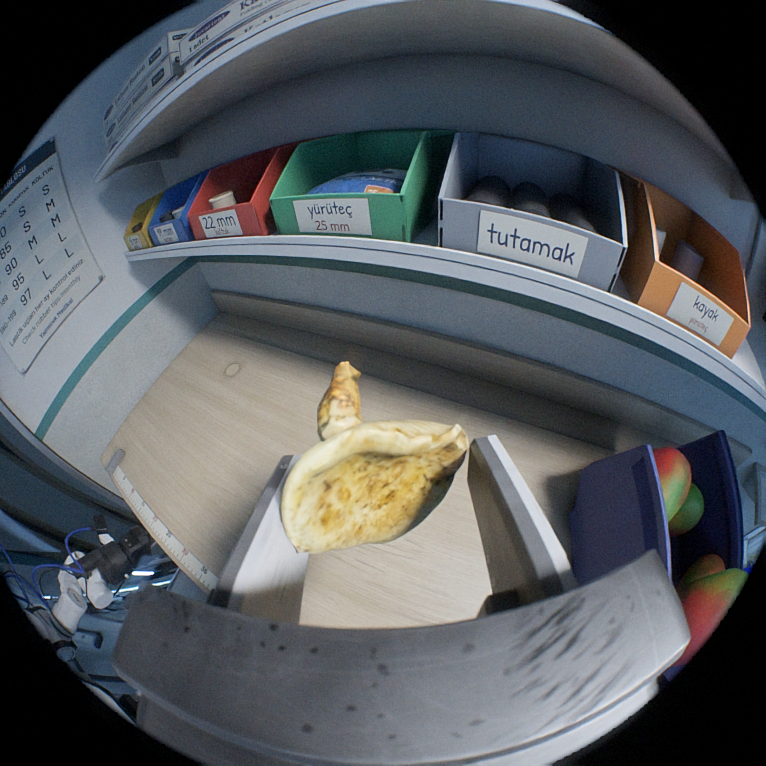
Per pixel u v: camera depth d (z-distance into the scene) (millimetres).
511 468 70
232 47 79
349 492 79
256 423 489
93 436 453
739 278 70
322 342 603
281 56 116
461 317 443
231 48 80
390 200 172
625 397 359
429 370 526
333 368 553
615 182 114
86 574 233
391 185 194
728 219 80
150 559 443
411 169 164
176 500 398
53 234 230
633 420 378
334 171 262
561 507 338
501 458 75
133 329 519
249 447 459
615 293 151
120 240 405
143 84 114
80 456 414
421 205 197
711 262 110
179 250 302
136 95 128
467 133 168
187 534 359
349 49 130
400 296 466
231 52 83
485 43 96
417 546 340
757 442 169
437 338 478
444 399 483
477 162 232
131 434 495
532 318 380
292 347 603
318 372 550
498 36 75
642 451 191
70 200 234
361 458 76
